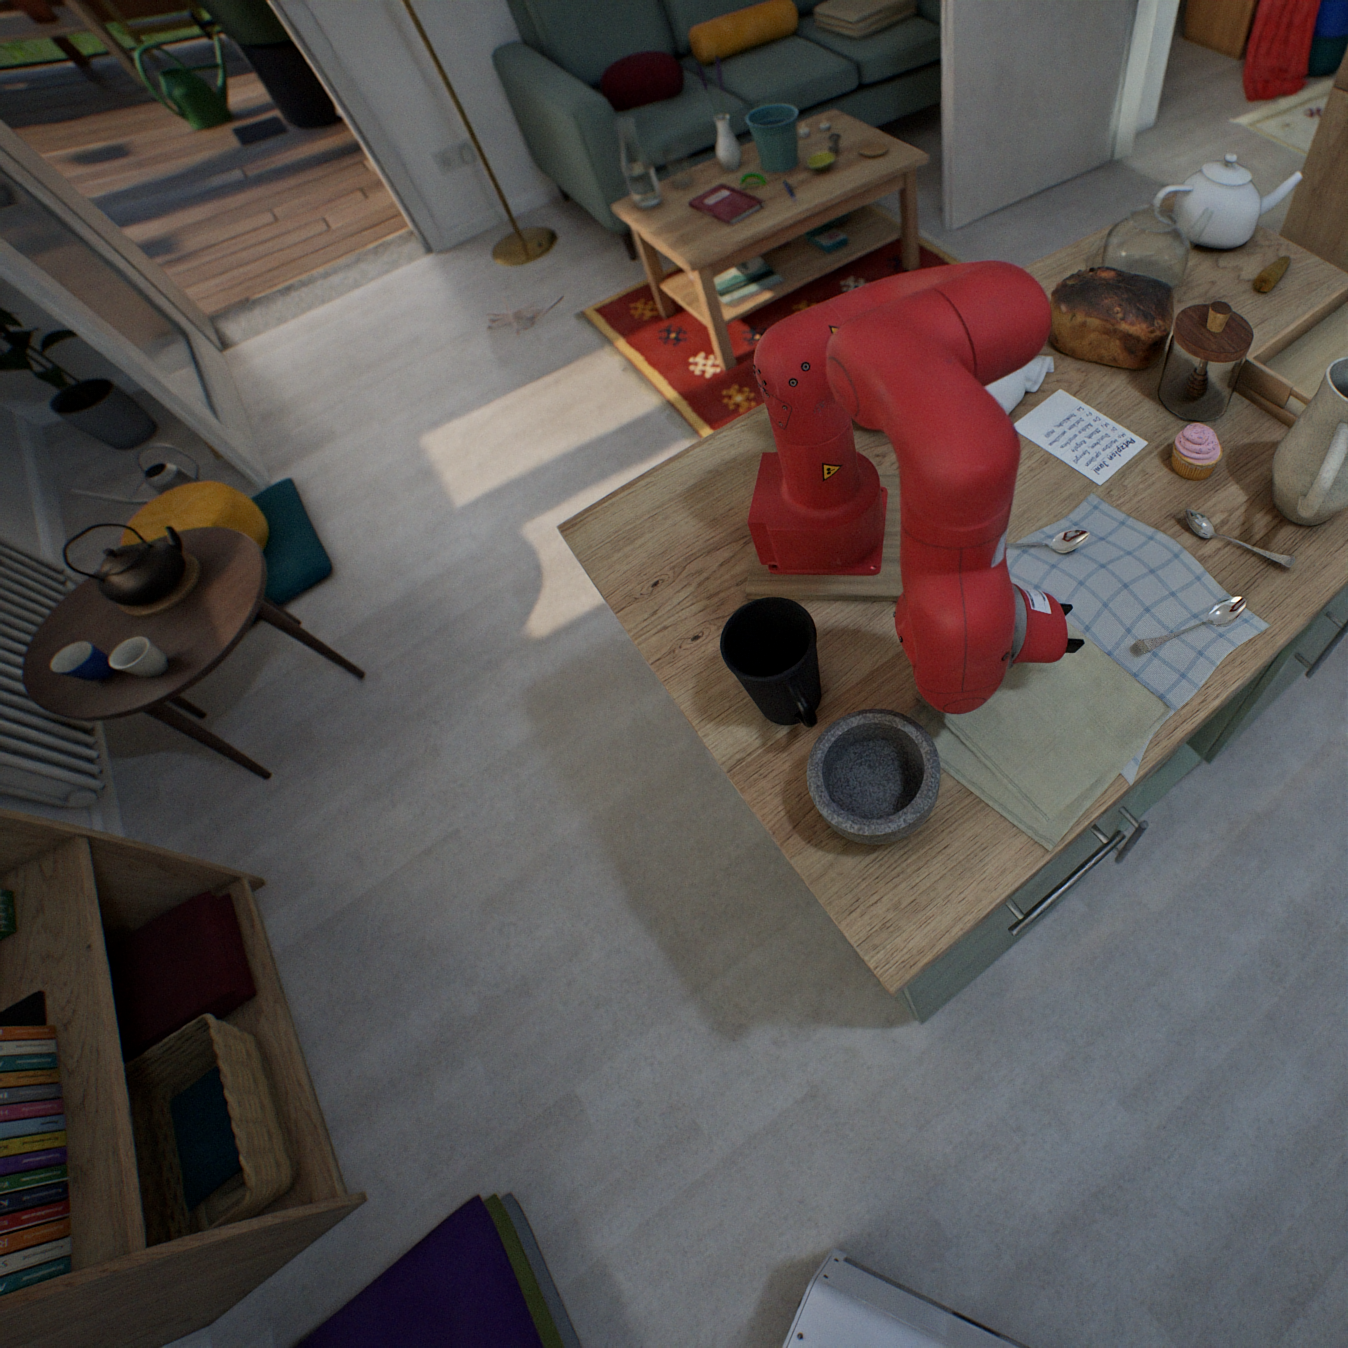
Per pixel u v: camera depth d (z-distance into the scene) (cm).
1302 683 178.9
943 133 246.4
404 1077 142.0
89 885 122.0
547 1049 144.6
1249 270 115.7
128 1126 103.8
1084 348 103.0
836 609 85.6
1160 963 149.3
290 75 347.3
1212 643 81.5
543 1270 122.6
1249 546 86.8
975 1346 104.3
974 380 47.3
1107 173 299.2
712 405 233.4
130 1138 103.1
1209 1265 122.6
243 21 328.4
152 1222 124.2
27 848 122.3
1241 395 100.6
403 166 266.7
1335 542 87.9
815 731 78.4
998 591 55.5
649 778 173.4
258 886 161.7
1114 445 96.4
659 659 83.3
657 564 89.8
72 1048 108.3
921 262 267.6
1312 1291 119.8
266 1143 125.0
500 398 242.6
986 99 243.1
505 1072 142.4
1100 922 154.1
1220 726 146.8
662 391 238.1
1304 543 88.0
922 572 55.9
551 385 244.1
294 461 234.1
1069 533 88.2
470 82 262.5
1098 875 158.9
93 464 238.6
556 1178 132.9
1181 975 147.9
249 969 146.4
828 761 70.2
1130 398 100.9
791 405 67.8
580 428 232.4
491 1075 142.1
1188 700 78.4
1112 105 280.8
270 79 348.4
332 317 275.1
